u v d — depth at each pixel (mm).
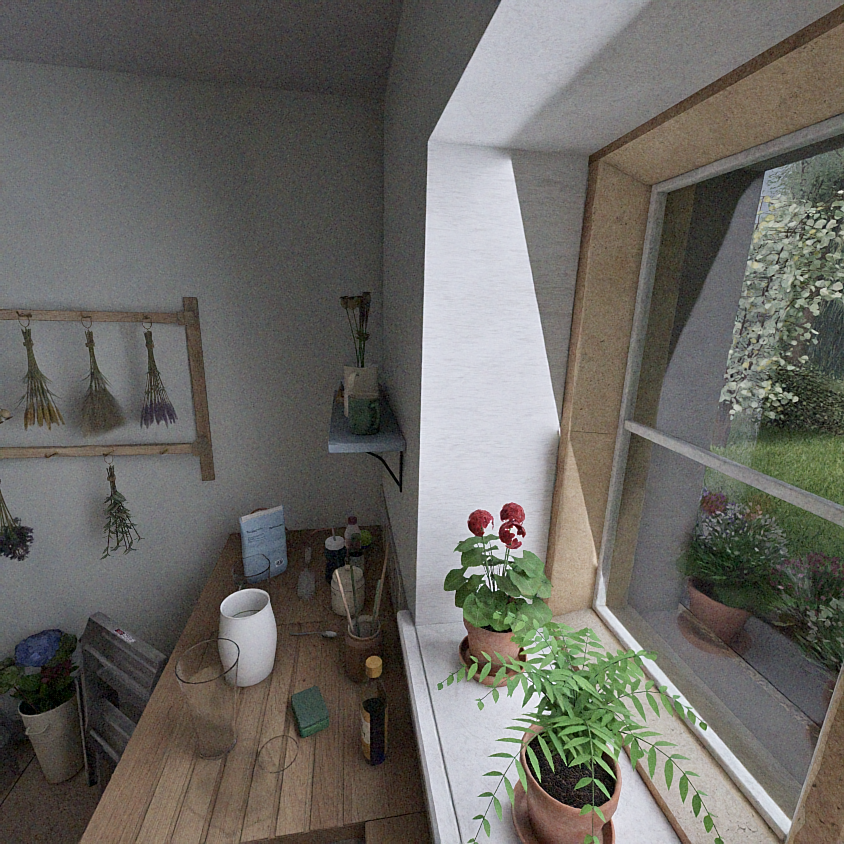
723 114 556
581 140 738
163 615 1857
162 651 1897
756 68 482
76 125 1393
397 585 1254
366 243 1624
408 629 995
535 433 936
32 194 1418
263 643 1079
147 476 1702
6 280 1465
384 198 1562
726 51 475
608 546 942
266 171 1512
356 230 1607
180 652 1197
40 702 1599
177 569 1816
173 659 1173
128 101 1400
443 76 638
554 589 995
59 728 1651
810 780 441
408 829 808
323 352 1696
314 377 1714
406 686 1088
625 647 873
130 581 1795
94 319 1439
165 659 1282
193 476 1732
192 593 1854
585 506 935
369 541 1712
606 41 464
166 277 1542
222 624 1061
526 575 798
